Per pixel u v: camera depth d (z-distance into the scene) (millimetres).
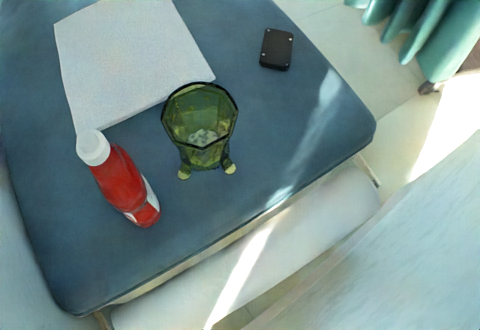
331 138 544
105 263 456
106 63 571
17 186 492
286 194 538
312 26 1545
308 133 546
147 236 475
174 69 568
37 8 647
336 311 481
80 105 537
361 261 676
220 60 592
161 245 473
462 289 213
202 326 509
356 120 559
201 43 605
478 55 1336
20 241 461
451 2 859
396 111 1393
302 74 588
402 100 1416
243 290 516
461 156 682
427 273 323
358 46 1516
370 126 562
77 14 618
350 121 558
